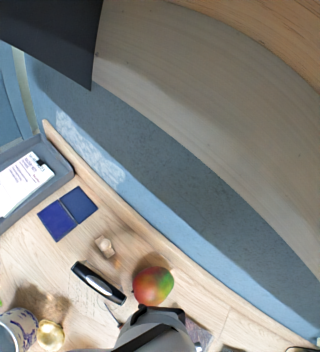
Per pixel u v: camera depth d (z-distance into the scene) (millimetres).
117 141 266
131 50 146
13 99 886
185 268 375
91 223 396
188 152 189
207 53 108
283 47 52
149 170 259
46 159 441
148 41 129
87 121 289
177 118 170
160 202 296
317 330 203
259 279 245
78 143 378
